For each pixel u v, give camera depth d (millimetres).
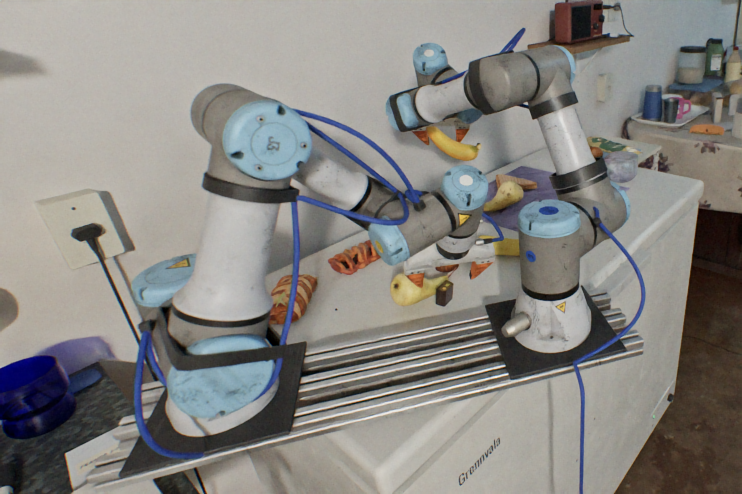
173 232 958
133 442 633
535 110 752
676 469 1584
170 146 920
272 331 545
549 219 672
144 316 558
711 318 2284
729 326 2227
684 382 1927
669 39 2671
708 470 1577
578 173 748
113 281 899
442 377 696
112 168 859
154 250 939
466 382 686
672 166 2226
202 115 499
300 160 477
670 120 2396
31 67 755
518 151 1806
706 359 2039
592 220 727
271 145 454
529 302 724
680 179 1431
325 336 830
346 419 652
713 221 2552
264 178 461
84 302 873
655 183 1408
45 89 772
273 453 904
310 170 602
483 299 917
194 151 954
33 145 776
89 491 641
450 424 683
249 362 493
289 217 1145
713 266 2619
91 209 819
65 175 813
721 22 3309
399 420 665
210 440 600
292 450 806
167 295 542
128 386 959
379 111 1278
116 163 862
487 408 769
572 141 755
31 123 768
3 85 737
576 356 719
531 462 938
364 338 777
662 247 1265
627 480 1554
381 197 657
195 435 606
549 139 765
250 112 436
